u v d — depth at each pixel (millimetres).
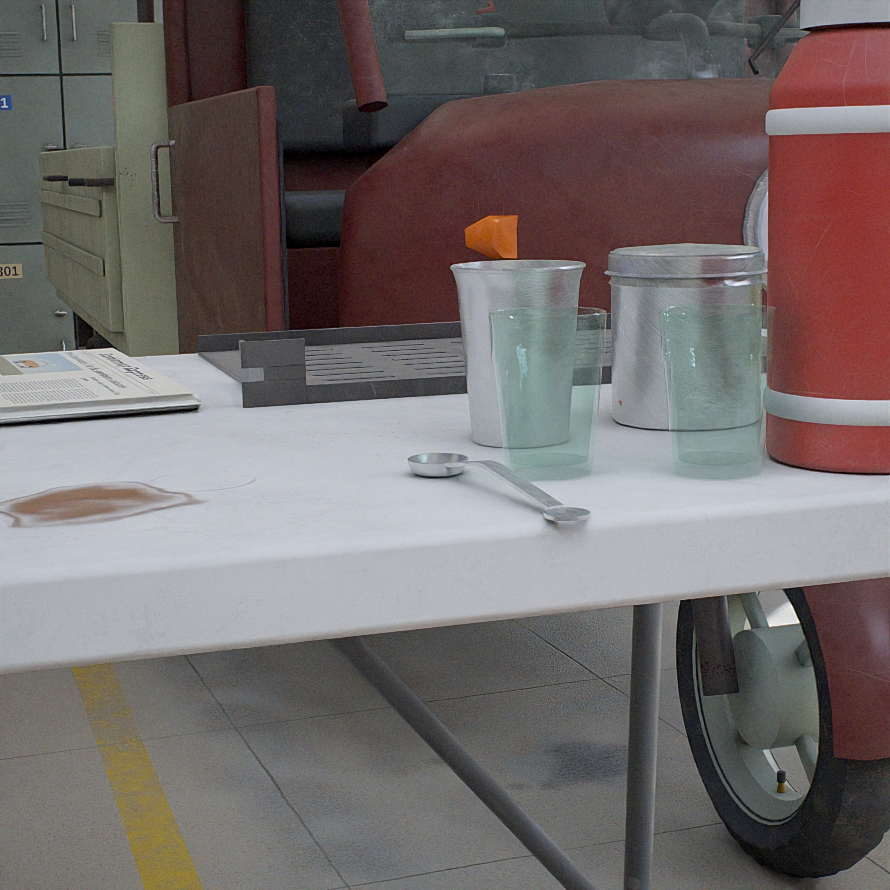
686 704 2252
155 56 2782
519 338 866
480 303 869
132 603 656
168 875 2122
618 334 939
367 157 2888
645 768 1431
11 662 645
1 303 5273
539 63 2873
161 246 2834
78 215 3259
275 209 2048
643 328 921
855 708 1834
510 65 2858
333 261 2510
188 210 2583
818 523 745
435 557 692
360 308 1987
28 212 5255
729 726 2208
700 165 1875
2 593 640
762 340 1324
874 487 761
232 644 672
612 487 774
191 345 2652
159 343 2859
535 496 727
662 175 1868
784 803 2071
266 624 674
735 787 2161
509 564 703
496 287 861
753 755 2186
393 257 1935
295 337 1352
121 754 2560
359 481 802
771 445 827
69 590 648
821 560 749
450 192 1892
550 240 1875
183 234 2648
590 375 1113
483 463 766
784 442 813
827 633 1857
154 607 659
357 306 1991
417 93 2816
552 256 1877
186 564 661
